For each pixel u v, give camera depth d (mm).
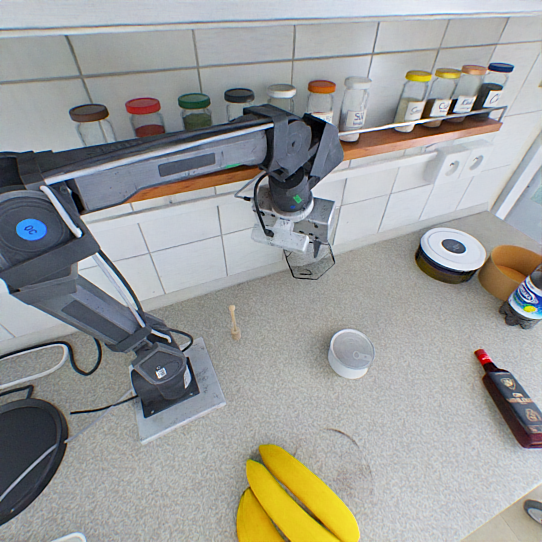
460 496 449
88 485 454
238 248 683
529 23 586
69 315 307
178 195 538
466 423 522
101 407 534
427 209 876
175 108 443
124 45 373
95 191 254
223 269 709
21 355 605
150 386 485
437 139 591
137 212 522
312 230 497
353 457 484
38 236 229
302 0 213
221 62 427
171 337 466
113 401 542
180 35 388
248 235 668
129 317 375
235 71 441
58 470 467
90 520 425
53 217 229
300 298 717
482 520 430
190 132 260
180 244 612
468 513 435
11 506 422
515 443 501
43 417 507
